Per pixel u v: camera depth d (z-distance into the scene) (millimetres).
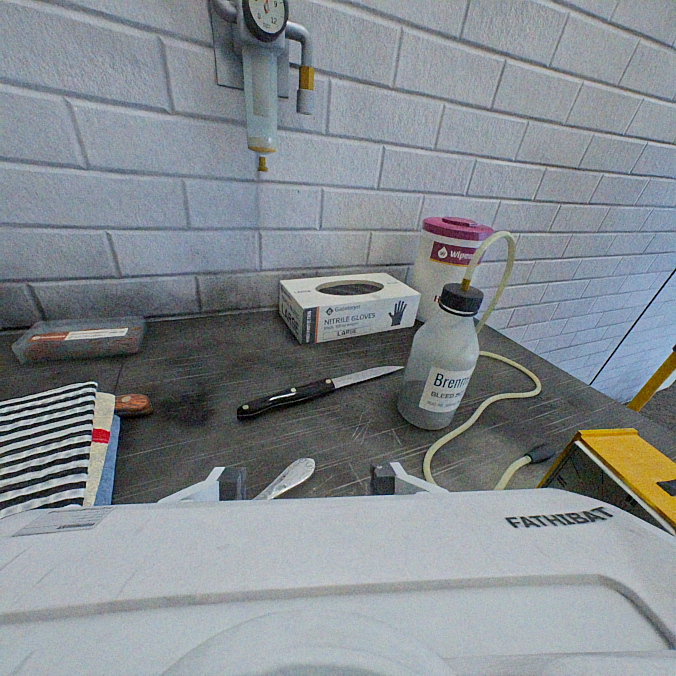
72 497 216
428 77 505
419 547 78
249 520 89
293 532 84
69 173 394
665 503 186
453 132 570
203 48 385
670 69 700
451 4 468
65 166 389
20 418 269
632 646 58
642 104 720
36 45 337
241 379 407
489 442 350
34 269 429
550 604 65
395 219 615
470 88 541
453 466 317
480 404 407
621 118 716
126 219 441
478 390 433
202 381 396
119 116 386
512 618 62
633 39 624
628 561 74
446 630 59
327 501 100
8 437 252
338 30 428
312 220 550
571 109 649
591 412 413
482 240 517
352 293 545
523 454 339
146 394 366
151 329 494
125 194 426
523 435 364
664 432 393
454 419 378
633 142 772
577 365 1345
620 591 69
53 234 418
